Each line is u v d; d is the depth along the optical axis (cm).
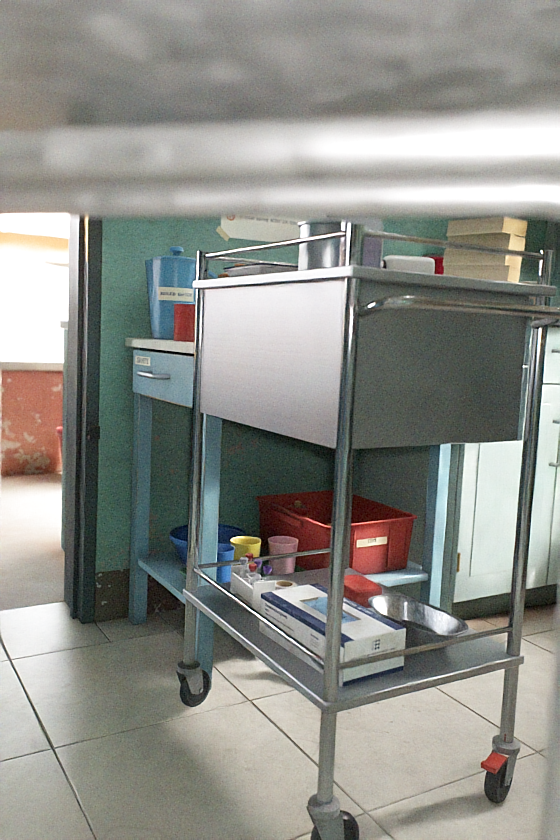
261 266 125.7
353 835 109.9
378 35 35.0
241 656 176.9
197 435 143.9
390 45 36.1
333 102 45.1
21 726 142.5
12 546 255.8
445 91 42.3
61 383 380.7
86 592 191.1
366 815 120.6
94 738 139.6
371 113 46.9
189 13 33.6
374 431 106.4
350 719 150.3
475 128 32.2
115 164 37.5
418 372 109.2
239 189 47.3
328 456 224.6
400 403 108.2
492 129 32.0
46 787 124.2
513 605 123.6
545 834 45.9
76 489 191.0
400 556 190.0
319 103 45.4
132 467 190.2
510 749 124.9
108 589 194.2
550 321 114.6
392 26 33.9
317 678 112.6
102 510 190.7
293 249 209.7
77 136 38.0
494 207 43.2
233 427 207.0
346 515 102.7
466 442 115.9
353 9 32.4
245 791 125.3
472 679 170.8
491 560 200.7
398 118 33.6
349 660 110.3
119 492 192.4
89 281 181.9
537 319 116.7
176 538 185.0
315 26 34.3
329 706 104.9
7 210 53.0
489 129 32.0
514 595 123.4
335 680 105.2
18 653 173.5
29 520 290.4
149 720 146.4
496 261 194.8
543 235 259.4
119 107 48.2
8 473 372.9
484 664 120.5
